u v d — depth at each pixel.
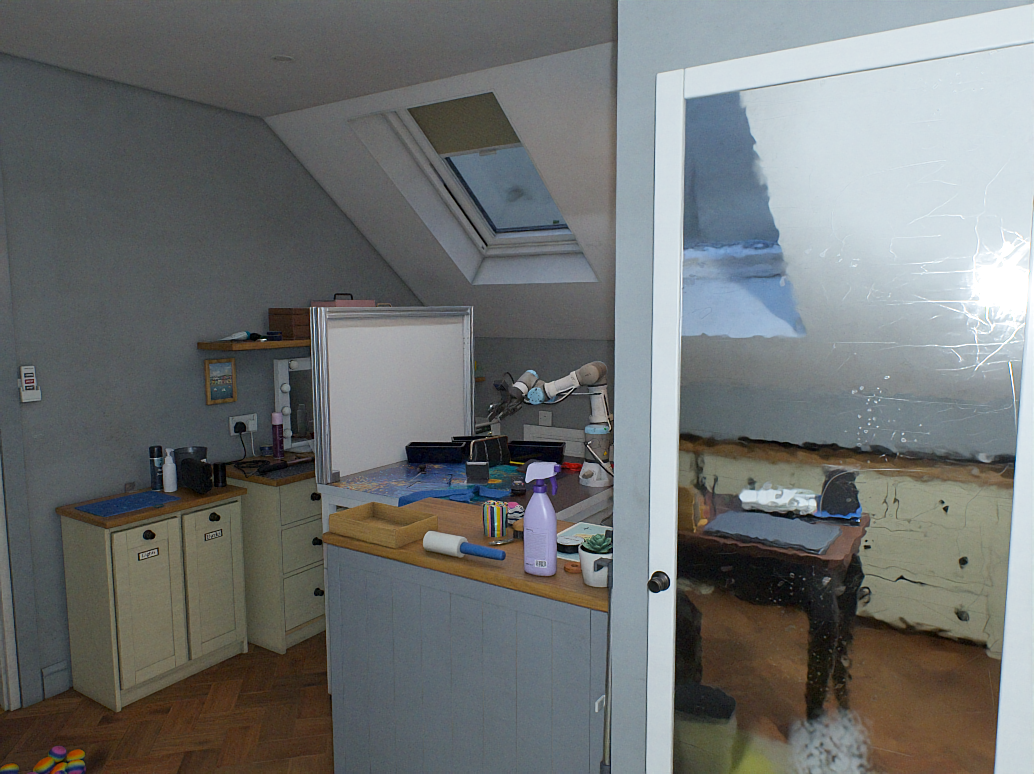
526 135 2.972
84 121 2.788
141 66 2.700
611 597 1.396
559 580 1.581
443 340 3.237
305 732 2.546
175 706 2.716
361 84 2.930
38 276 2.683
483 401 4.636
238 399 3.423
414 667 1.788
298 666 3.013
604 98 2.681
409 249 4.003
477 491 2.540
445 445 3.082
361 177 3.587
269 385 3.565
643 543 1.248
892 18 0.978
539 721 1.597
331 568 1.916
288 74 2.800
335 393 2.726
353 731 1.931
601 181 3.056
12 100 2.583
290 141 3.529
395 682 1.828
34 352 2.686
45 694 2.769
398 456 3.034
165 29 2.341
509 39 2.442
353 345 2.789
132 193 2.956
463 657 1.699
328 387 2.644
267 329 3.538
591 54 2.537
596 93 2.673
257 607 3.177
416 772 1.817
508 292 4.044
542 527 1.590
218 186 3.276
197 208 3.197
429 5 2.163
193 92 3.029
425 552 1.764
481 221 3.995
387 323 2.936
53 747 2.387
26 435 2.679
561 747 1.572
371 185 3.616
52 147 2.699
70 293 2.779
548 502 1.598
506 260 4.080
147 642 2.743
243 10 2.194
